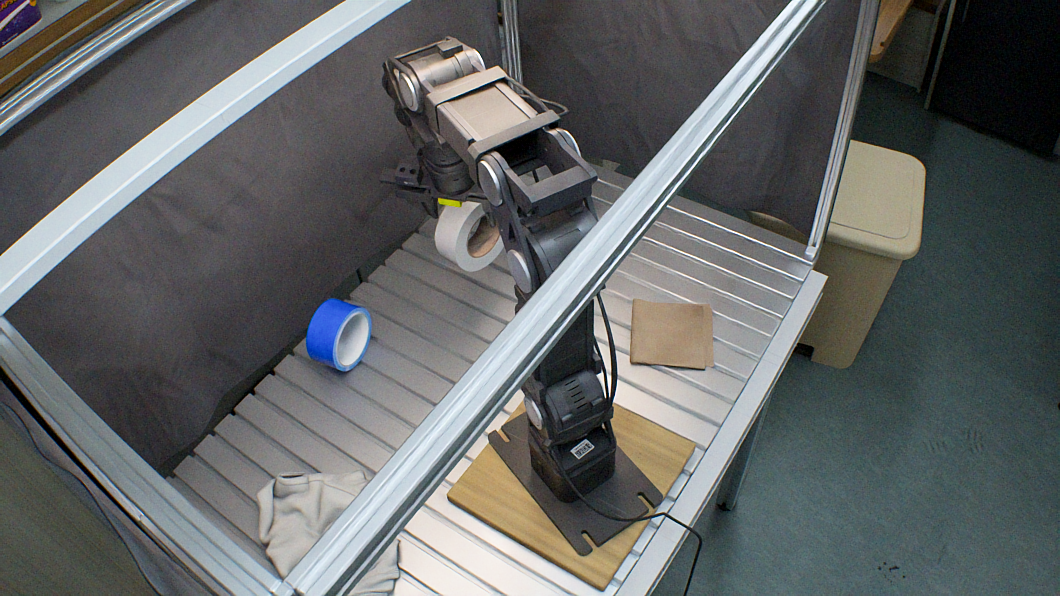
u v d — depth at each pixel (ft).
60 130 2.348
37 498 3.426
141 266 2.916
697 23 3.684
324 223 3.831
